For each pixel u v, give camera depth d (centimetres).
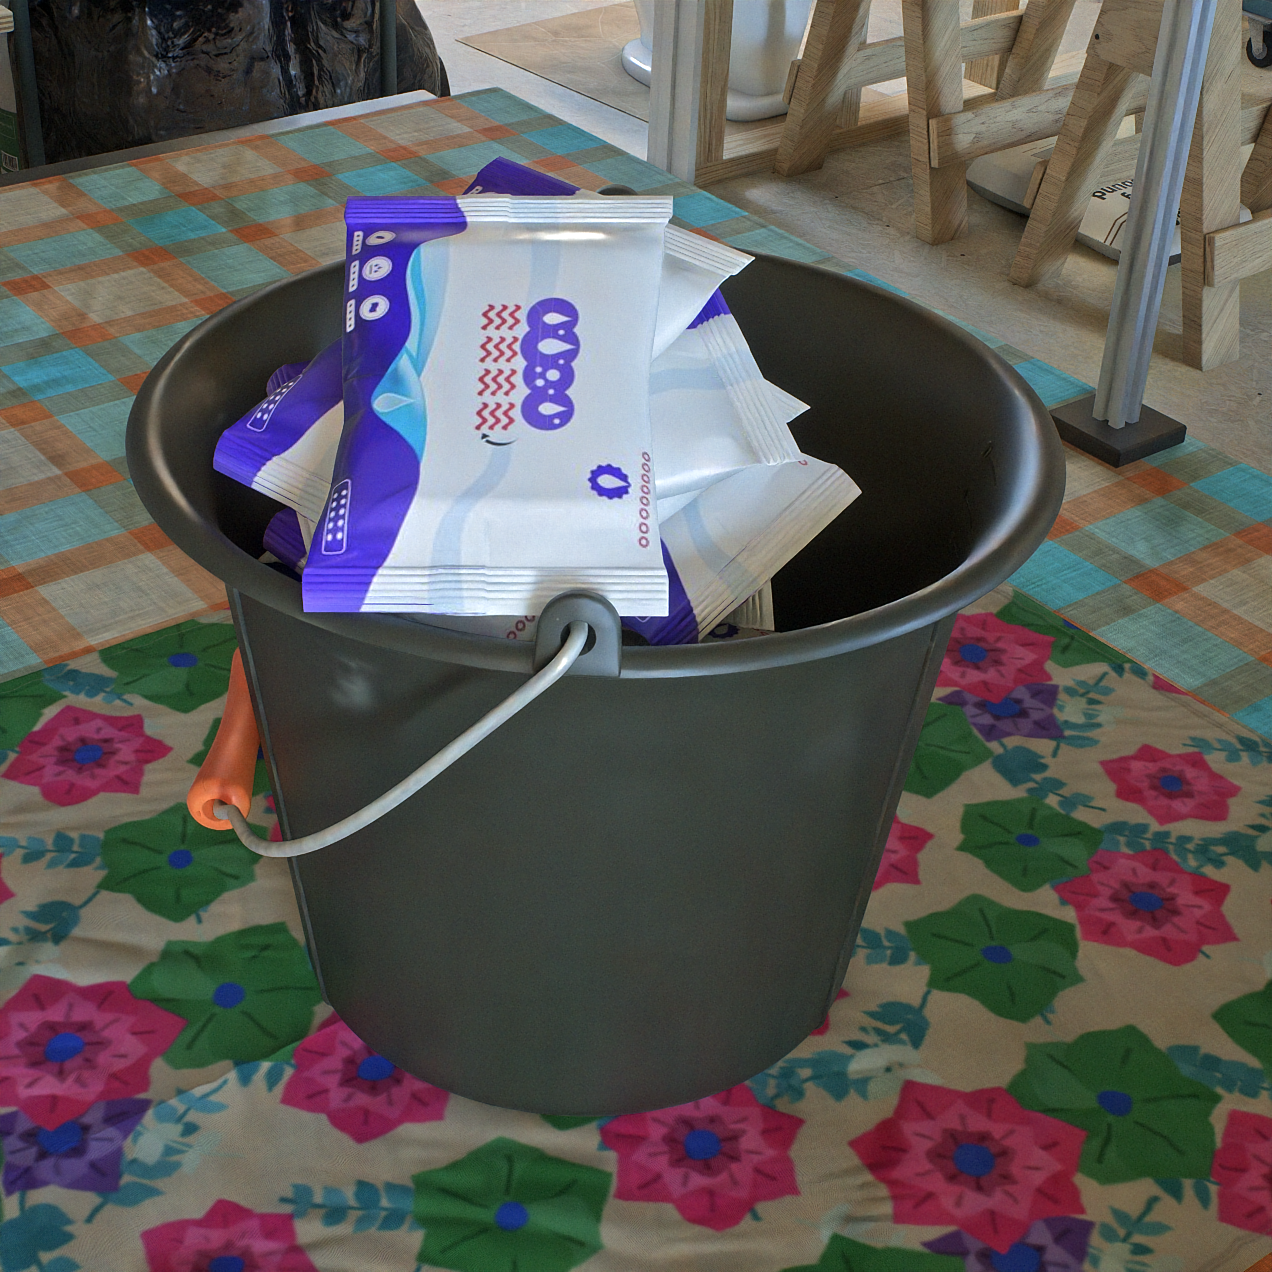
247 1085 81.1
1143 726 103.6
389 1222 76.0
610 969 74.8
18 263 142.7
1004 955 89.3
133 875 91.1
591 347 67.3
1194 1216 77.8
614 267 69.2
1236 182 328.6
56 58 231.1
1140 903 92.5
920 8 357.3
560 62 443.4
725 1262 75.1
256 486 70.2
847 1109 81.5
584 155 163.8
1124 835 96.4
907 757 78.0
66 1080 81.0
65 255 144.1
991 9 424.2
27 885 90.2
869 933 90.0
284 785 77.4
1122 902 92.5
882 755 74.7
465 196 72.2
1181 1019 86.5
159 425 74.3
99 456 121.4
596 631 62.7
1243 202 388.8
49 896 89.7
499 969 75.2
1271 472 308.4
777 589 91.5
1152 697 105.7
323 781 74.0
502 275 68.9
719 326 73.9
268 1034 83.4
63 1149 78.0
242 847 92.9
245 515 81.0
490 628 69.4
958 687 105.6
